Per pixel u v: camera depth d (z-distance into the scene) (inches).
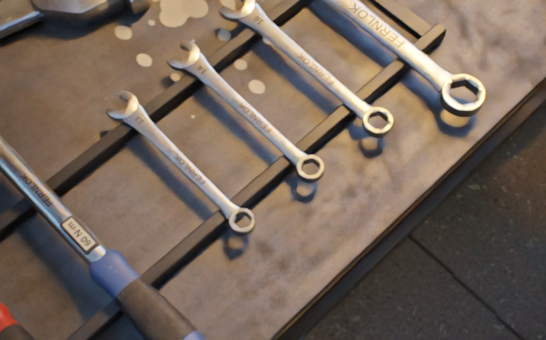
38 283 27.05
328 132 29.38
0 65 31.18
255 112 29.48
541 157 66.09
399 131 30.01
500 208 63.87
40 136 29.72
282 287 27.09
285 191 28.78
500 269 61.46
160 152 29.46
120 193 28.66
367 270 57.23
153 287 25.77
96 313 26.04
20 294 26.87
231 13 31.56
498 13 32.67
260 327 26.43
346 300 60.15
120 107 30.35
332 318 59.49
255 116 29.39
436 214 63.56
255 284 27.13
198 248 27.48
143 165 29.20
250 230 27.27
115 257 26.03
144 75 31.05
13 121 30.01
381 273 61.19
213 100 30.55
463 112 29.53
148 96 30.60
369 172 29.18
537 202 64.16
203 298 26.88
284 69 31.25
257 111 30.34
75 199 28.53
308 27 32.22
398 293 60.46
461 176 60.85
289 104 30.50
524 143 66.69
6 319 25.01
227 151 29.52
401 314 59.70
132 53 31.52
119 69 31.16
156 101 29.84
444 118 30.30
